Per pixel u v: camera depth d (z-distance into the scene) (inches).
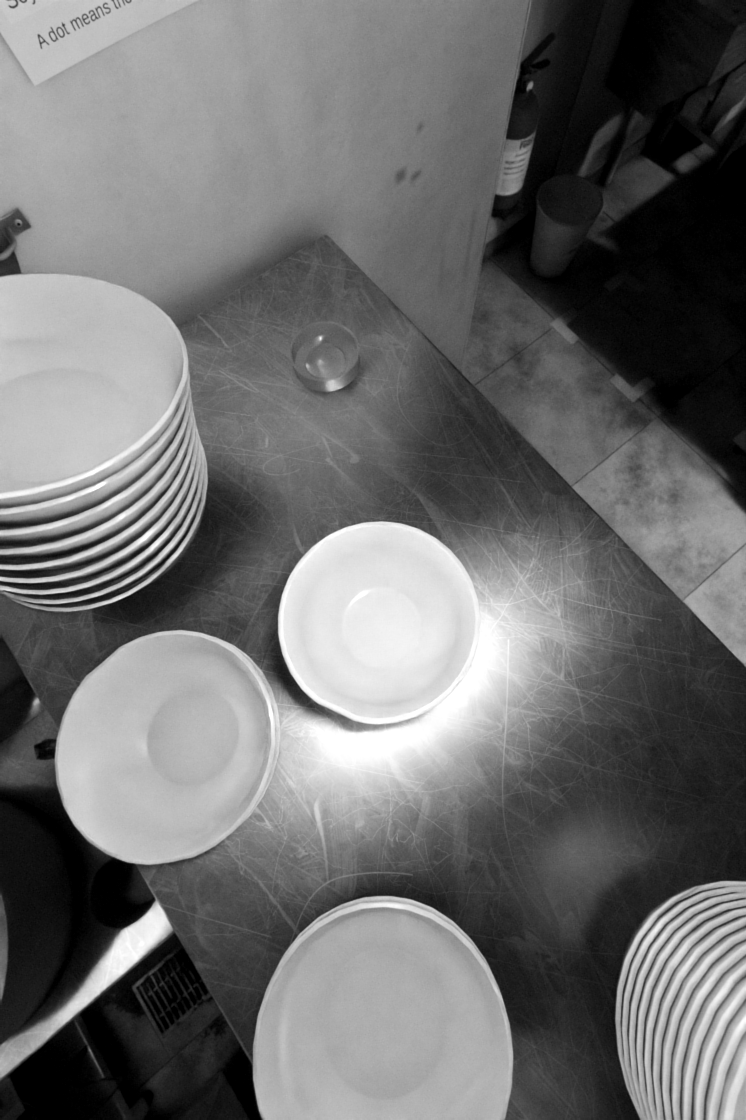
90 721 15.85
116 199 17.92
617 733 17.87
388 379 21.75
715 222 100.14
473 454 20.77
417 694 11.99
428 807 17.31
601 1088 15.23
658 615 18.94
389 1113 14.39
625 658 18.54
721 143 95.20
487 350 93.02
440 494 20.33
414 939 15.45
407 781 17.54
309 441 21.03
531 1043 15.54
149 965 68.28
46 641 18.96
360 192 24.48
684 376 91.09
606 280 96.80
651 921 14.65
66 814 41.33
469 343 93.47
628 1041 13.60
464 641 11.88
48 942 35.15
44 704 18.37
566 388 90.74
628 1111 15.08
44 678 18.60
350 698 11.98
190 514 17.00
